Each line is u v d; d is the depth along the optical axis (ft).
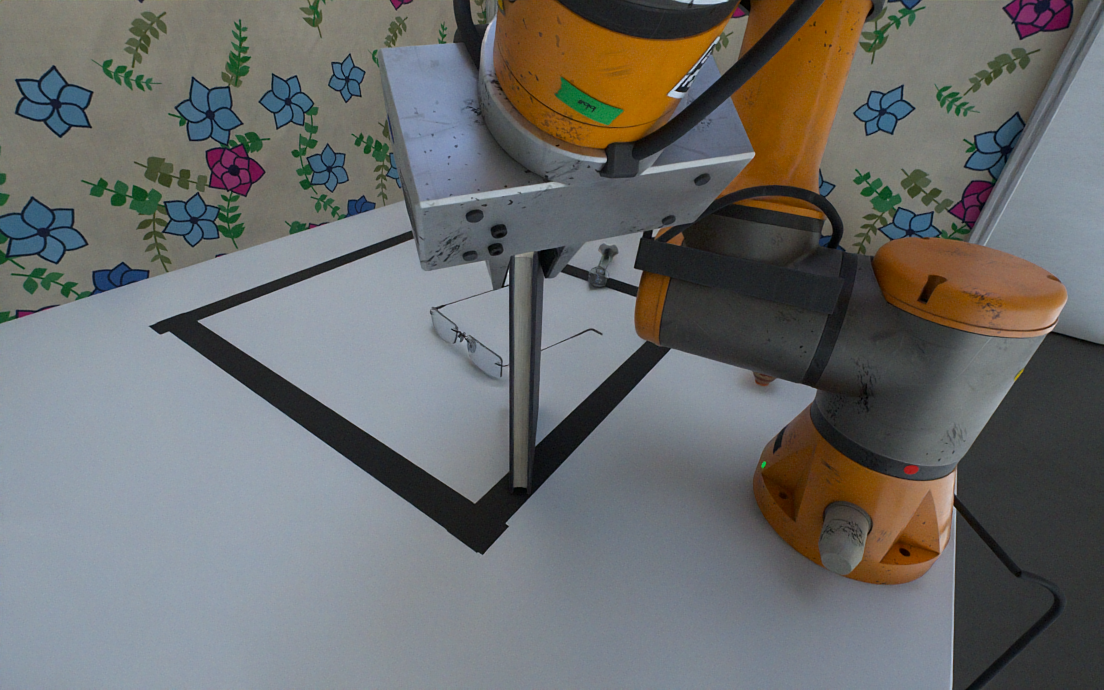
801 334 0.982
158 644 0.964
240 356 1.744
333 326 1.928
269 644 0.971
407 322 1.971
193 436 1.421
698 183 0.642
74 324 1.875
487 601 1.057
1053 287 0.852
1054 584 1.105
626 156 0.521
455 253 0.651
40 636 0.969
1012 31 2.002
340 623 1.009
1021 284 0.857
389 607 1.039
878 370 0.947
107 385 1.592
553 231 0.671
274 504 1.240
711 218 1.018
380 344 1.838
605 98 0.452
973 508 4.583
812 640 1.014
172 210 2.186
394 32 2.753
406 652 0.968
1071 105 6.244
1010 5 1.976
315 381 1.646
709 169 0.627
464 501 1.267
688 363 1.807
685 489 1.326
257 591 1.057
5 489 1.249
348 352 1.789
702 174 0.634
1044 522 4.481
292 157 2.532
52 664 0.929
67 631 0.978
